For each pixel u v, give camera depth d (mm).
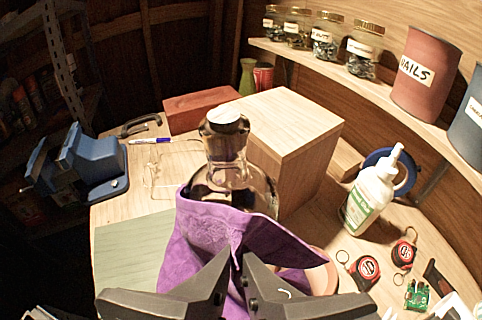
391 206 338
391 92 262
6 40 237
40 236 578
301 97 300
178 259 243
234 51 716
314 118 254
